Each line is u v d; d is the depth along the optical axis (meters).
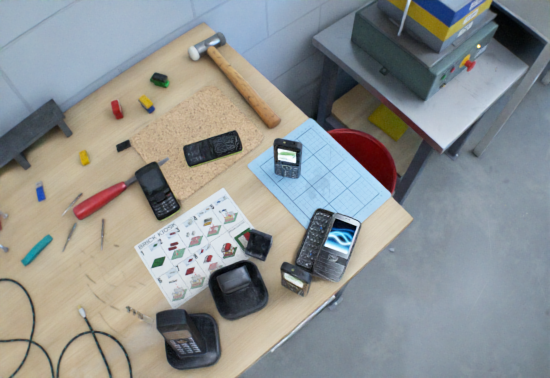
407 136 1.735
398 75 1.318
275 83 1.570
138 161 0.917
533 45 2.235
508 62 1.374
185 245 0.835
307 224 0.851
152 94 0.994
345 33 1.420
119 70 1.017
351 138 1.488
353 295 1.656
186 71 1.022
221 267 0.816
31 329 0.757
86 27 0.861
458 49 1.227
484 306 1.623
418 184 1.861
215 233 0.846
